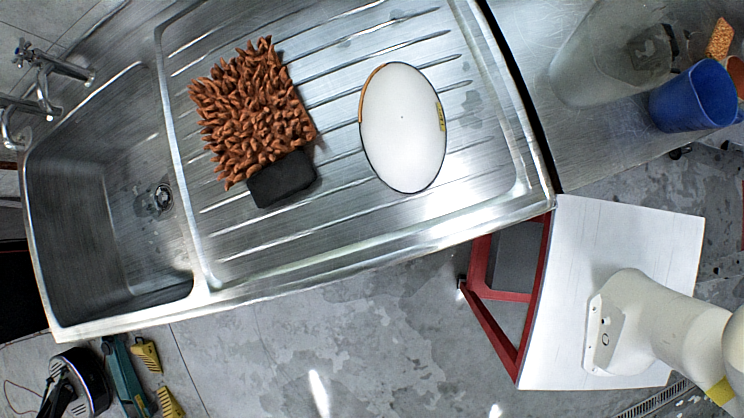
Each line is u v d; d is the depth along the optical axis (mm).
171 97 502
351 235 458
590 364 472
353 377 1370
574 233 487
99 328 532
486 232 424
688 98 287
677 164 1138
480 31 422
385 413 1351
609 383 472
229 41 482
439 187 437
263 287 471
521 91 439
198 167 493
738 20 336
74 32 441
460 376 1301
